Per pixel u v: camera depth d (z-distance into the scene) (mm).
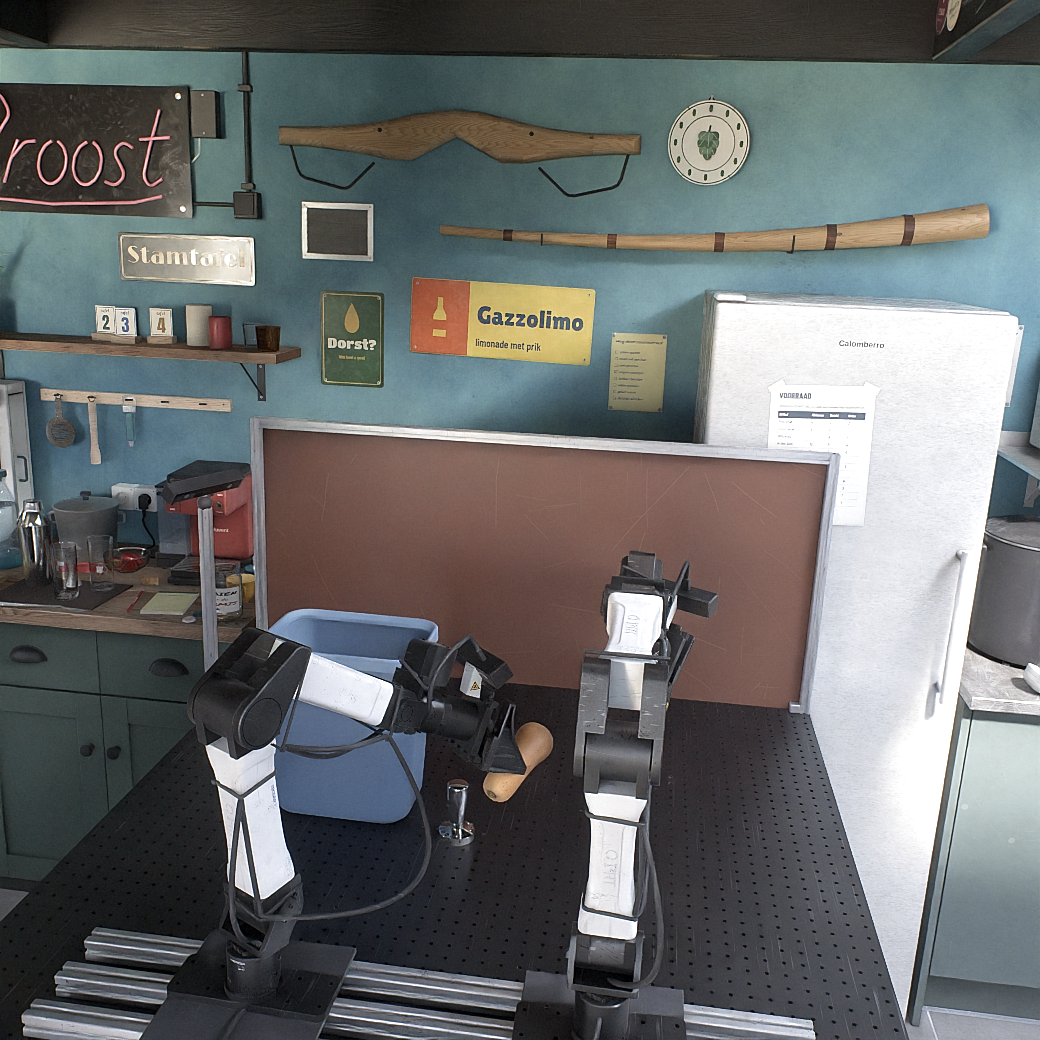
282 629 1719
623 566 1342
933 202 2594
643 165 2667
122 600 2652
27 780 2744
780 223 2656
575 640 2192
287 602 2265
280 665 1125
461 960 1370
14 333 2983
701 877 1570
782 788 1846
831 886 1561
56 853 2791
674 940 1425
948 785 2385
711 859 1618
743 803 1786
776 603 2110
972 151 2552
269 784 1171
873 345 2090
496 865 1580
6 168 2873
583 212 2717
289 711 1633
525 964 1366
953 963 2479
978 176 2564
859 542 2195
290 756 1657
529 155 2652
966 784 2361
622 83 2624
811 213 2640
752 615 2124
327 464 2171
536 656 2214
